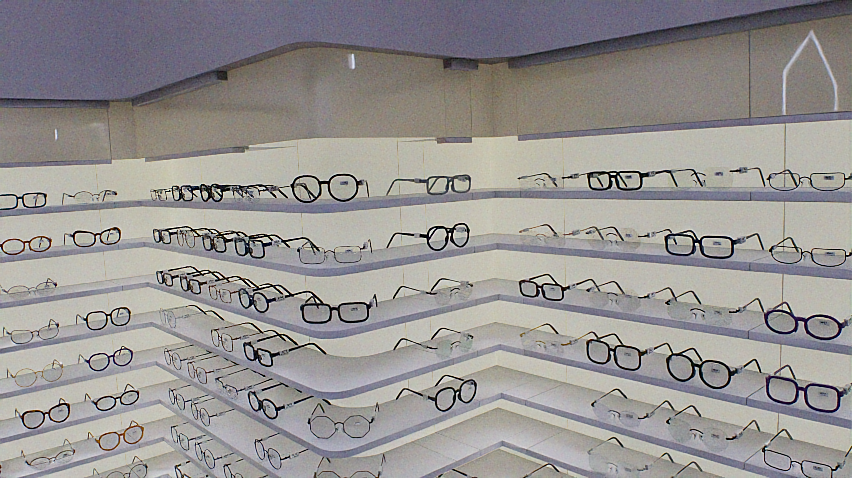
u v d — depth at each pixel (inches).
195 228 80.36
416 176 62.25
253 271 70.08
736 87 43.20
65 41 67.71
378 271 59.88
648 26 45.70
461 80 56.51
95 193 78.11
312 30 44.85
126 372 81.69
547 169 63.57
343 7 46.22
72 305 77.03
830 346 40.67
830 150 45.05
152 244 74.39
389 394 61.55
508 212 67.82
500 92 58.44
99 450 75.18
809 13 38.47
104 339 79.71
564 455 59.10
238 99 54.89
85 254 77.73
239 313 59.41
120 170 79.92
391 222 60.58
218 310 77.85
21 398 73.74
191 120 62.41
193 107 61.78
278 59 49.50
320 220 59.39
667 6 44.49
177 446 75.89
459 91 56.42
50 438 76.01
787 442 48.30
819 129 45.43
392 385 61.74
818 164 45.74
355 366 56.64
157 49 63.00
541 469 66.87
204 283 66.77
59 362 72.40
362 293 59.17
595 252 53.11
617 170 57.91
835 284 45.71
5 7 63.72
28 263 73.60
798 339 42.10
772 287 49.04
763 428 50.55
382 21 48.57
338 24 46.03
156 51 63.24
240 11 49.93
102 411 74.58
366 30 47.66
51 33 66.75
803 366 47.89
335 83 48.01
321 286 60.43
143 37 65.49
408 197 53.88
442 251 56.42
